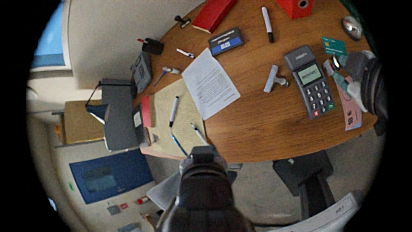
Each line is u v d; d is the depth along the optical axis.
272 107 0.245
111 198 1.310
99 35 0.279
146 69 0.540
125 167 1.961
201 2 0.343
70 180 0.644
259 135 0.268
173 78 0.451
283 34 0.200
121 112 0.728
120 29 0.330
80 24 0.140
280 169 0.613
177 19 0.344
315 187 0.341
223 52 0.309
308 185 0.415
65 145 0.546
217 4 0.273
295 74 0.185
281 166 0.610
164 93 0.488
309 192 0.354
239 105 0.297
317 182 0.359
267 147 0.255
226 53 0.306
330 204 0.140
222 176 0.121
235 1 0.252
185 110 0.412
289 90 0.216
